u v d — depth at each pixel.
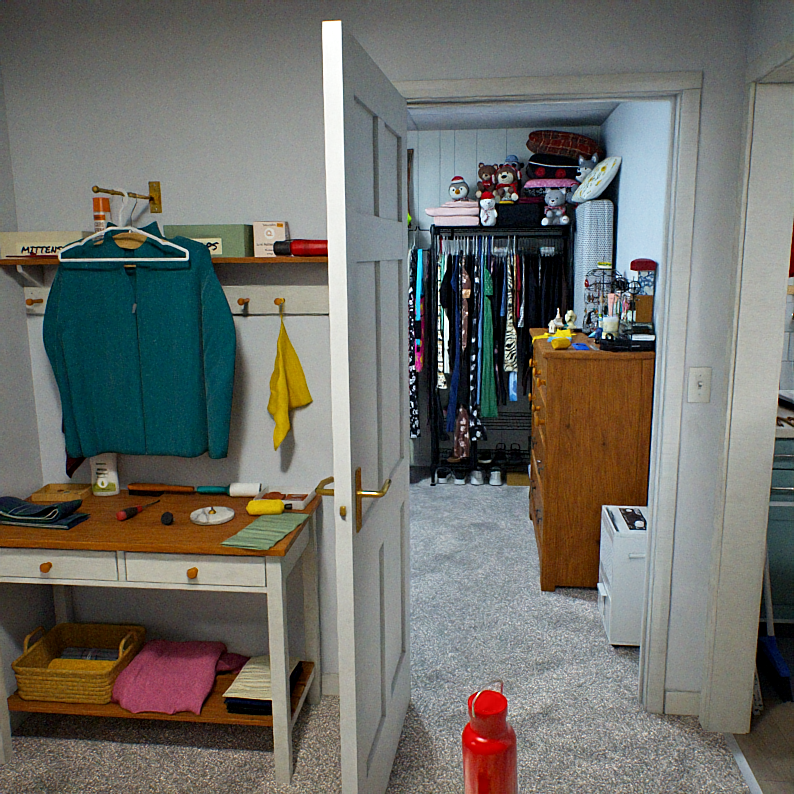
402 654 2.581
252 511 2.391
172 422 2.427
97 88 2.461
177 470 2.680
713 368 2.415
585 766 2.374
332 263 1.626
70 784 2.313
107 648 2.697
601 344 3.410
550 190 4.871
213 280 2.319
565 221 4.808
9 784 2.315
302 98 2.397
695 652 2.598
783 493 2.991
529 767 2.371
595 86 2.286
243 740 2.515
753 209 2.221
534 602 3.487
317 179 2.439
